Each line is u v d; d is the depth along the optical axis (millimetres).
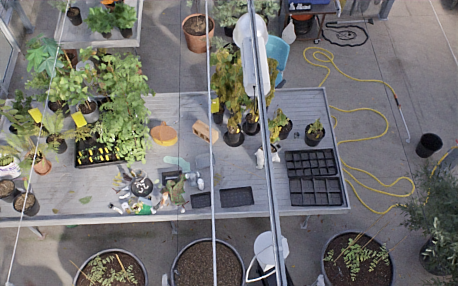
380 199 5211
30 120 4540
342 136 5692
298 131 4850
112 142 4802
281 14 6692
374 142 5637
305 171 4578
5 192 4305
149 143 4793
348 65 6340
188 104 5070
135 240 4980
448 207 3257
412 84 6136
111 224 5090
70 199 4448
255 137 4816
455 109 5897
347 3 7041
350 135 5698
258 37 2910
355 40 6603
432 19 6820
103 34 5574
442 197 3278
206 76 6266
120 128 4303
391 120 5816
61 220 4281
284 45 5186
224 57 4260
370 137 5678
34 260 4876
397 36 6636
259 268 4467
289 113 4982
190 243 4569
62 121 4966
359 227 5029
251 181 4528
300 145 4753
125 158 4480
